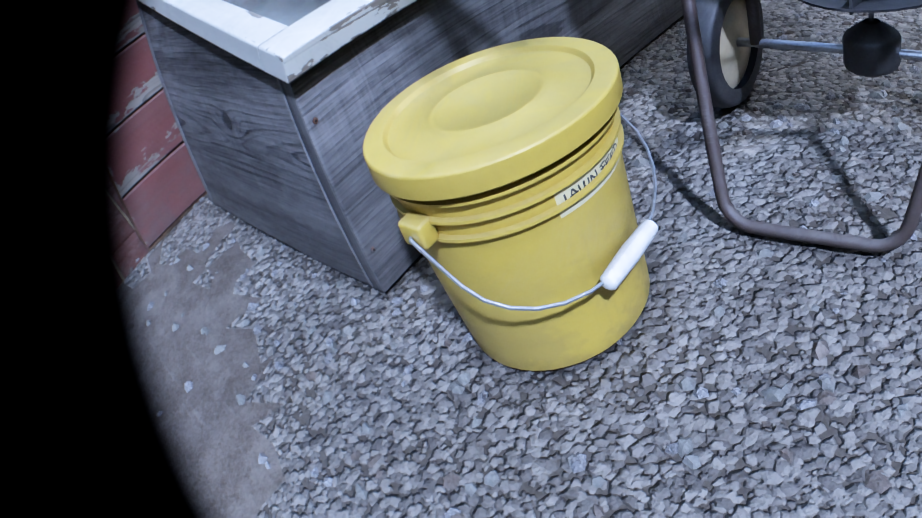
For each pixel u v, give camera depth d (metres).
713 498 0.478
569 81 0.549
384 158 0.448
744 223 0.743
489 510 0.451
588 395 0.567
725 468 0.503
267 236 0.762
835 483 0.493
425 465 0.479
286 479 0.424
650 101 1.037
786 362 0.602
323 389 0.536
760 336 0.629
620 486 0.485
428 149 0.465
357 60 0.589
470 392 0.559
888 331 0.631
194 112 0.659
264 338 0.584
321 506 0.411
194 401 0.474
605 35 1.084
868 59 0.875
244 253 0.723
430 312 0.647
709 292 0.684
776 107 1.000
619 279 0.556
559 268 0.528
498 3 0.812
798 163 0.879
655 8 1.231
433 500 0.450
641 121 0.991
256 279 0.671
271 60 0.472
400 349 0.599
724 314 0.657
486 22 0.796
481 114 0.509
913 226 0.691
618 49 1.131
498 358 0.577
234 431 0.454
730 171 0.864
